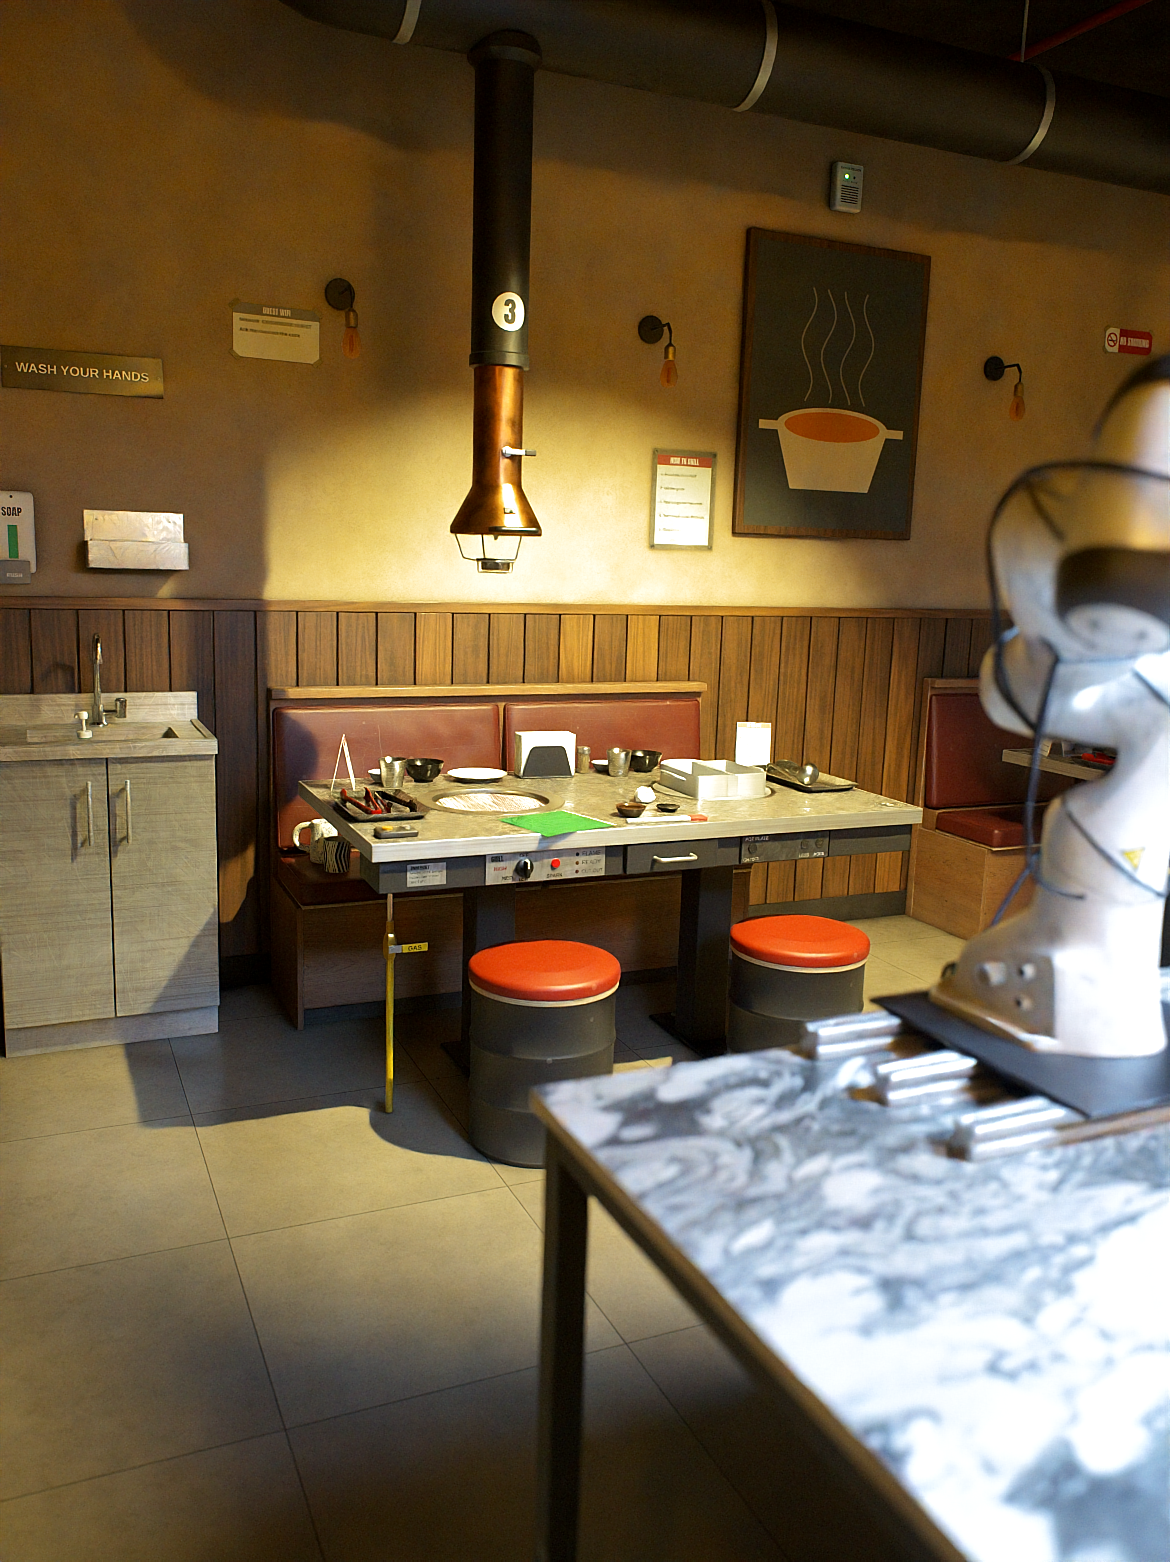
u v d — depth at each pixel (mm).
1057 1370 755
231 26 3491
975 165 4558
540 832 2896
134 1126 2987
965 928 4679
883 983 4174
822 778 3694
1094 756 4242
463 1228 2583
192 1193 2688
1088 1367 759
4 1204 2620
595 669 4267
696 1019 3573
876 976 4242
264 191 3599
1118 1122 1077
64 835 3261
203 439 3647
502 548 4075
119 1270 2396
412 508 3932
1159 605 807
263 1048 3473
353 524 3865
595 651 4256
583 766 3691
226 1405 2031
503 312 2982
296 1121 3039
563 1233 1119
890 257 4444
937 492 4738
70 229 3416
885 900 4951
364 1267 2432
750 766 3600
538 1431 1178
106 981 3368
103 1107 3081
